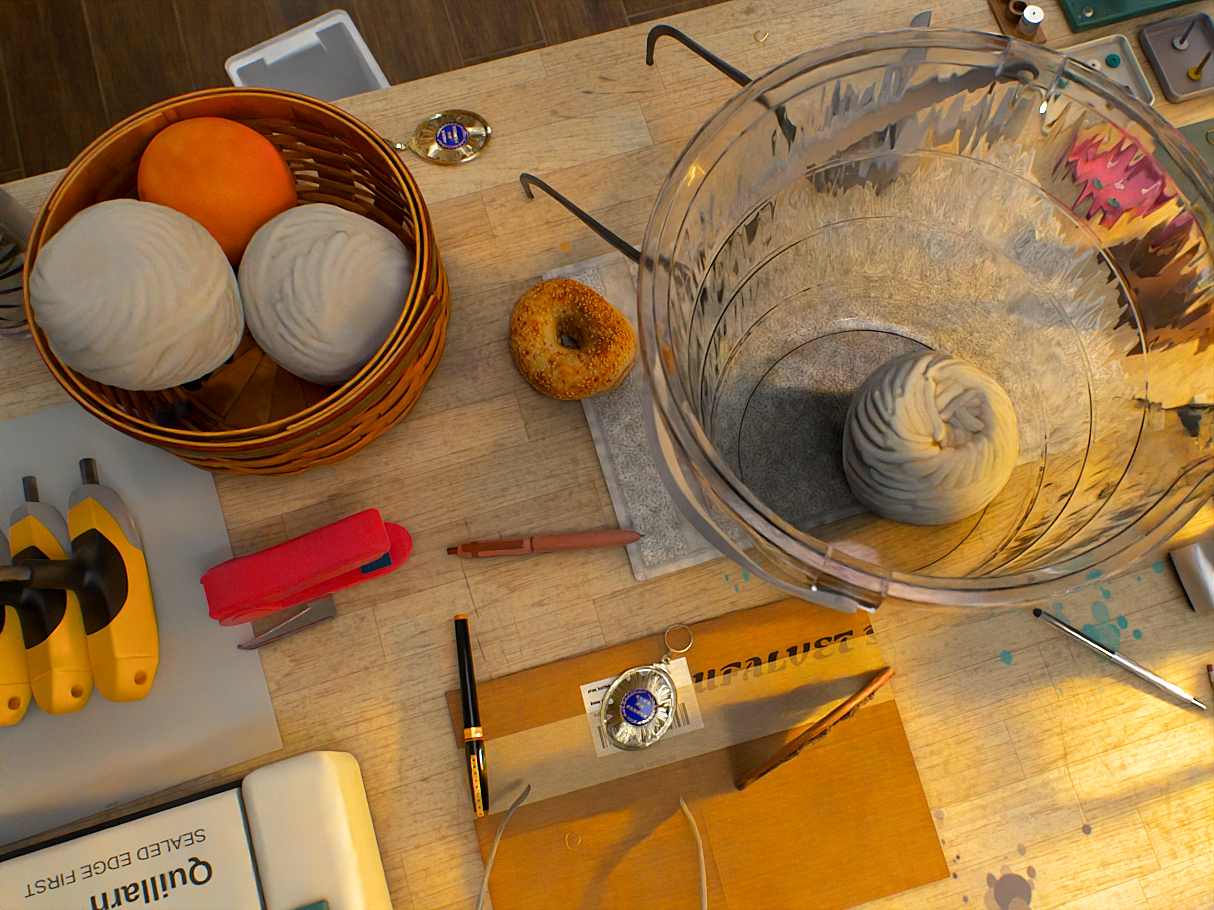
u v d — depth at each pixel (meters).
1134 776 0.739
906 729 0.742
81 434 0.774
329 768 0.656
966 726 0.743
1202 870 0.725
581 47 0.866
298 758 0.656
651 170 0.841
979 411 0.691
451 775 0.725
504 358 0.799
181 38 1.881
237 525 0.762
